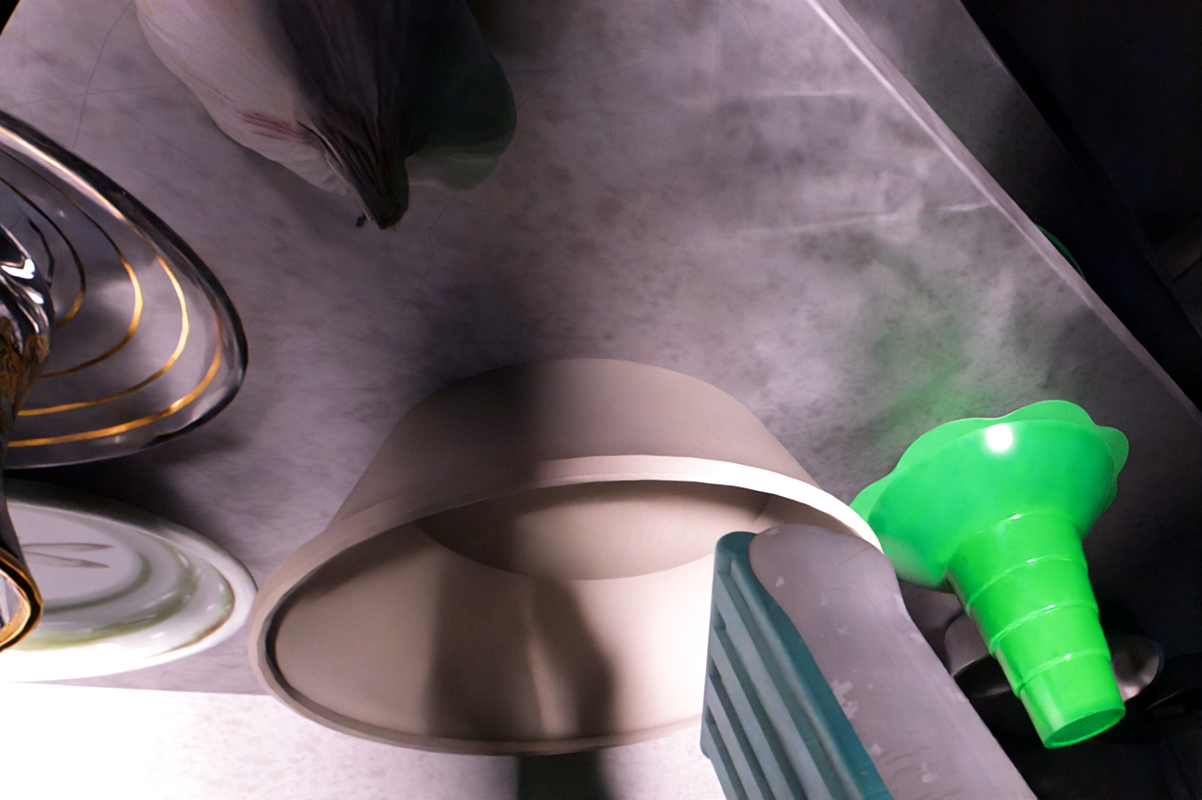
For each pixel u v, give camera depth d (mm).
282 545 268
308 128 141
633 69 188
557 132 194
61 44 152
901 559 390
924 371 311
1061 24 1162
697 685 348
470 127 156
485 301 222
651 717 339
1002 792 50
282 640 218
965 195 250
